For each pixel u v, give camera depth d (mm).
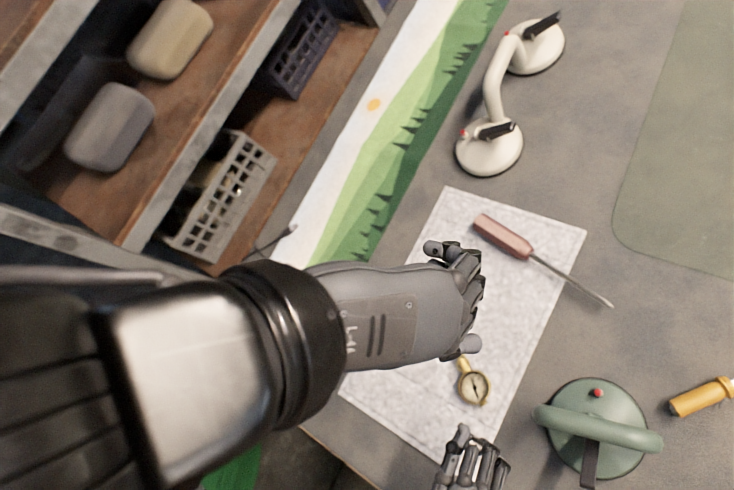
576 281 597
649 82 685
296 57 1629
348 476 1510
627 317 577
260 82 1555
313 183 874
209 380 128
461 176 753
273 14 1194
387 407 651
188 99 1161
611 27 748
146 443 119
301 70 1524
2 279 120
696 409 498
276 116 1567
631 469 507
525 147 726
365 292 184
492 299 650
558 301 617
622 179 646
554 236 649
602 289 601
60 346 102
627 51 719
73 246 977
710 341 533
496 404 595
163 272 147
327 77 1539
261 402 133
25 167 1324
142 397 121
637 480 511
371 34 1533
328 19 1545
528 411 581
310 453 1592
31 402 92
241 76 1178
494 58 685
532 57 756
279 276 155
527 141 729
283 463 1618
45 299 103
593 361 573
